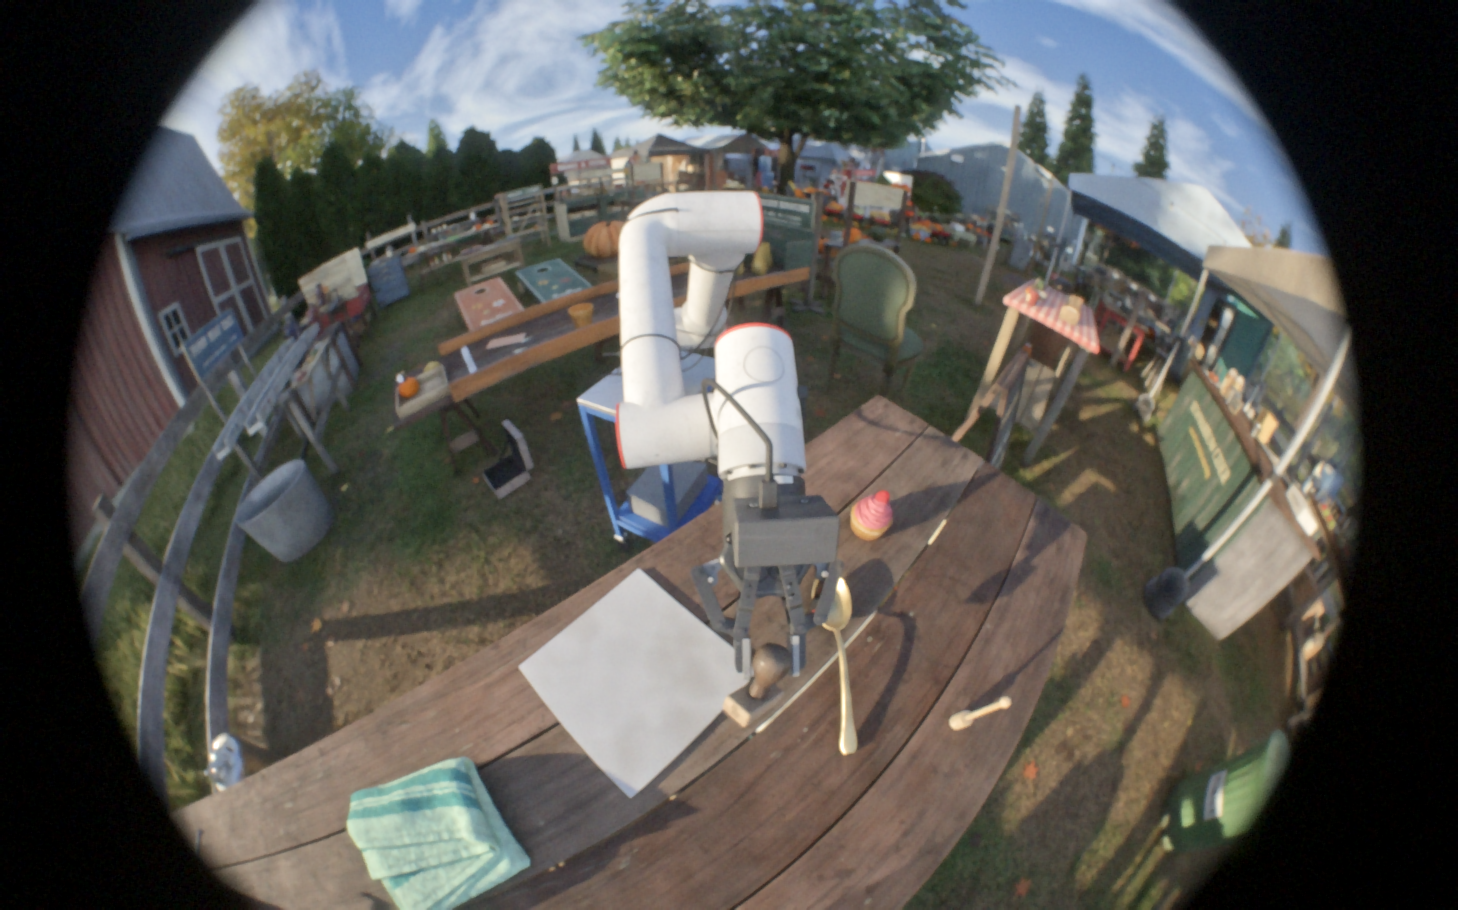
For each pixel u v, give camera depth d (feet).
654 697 1.264
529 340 6.459
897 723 1.154
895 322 5.673
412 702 1.111
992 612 1.451
